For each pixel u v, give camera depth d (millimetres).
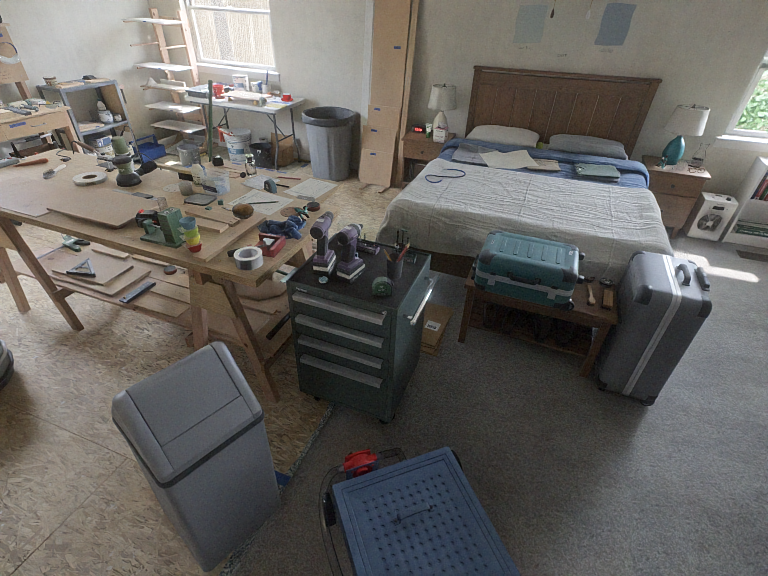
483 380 2413
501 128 4028
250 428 1406
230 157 5077
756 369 2552
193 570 1610
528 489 1897
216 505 1453
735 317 2953
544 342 2482
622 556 1691
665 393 2377
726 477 1981
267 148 4821
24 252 2379
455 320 2842
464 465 1981
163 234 1851
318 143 4519
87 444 2027
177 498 1296
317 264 1772
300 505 1812
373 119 4497
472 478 1931
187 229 1762
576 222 2593
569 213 2692
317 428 2122
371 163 4635
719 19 3288
